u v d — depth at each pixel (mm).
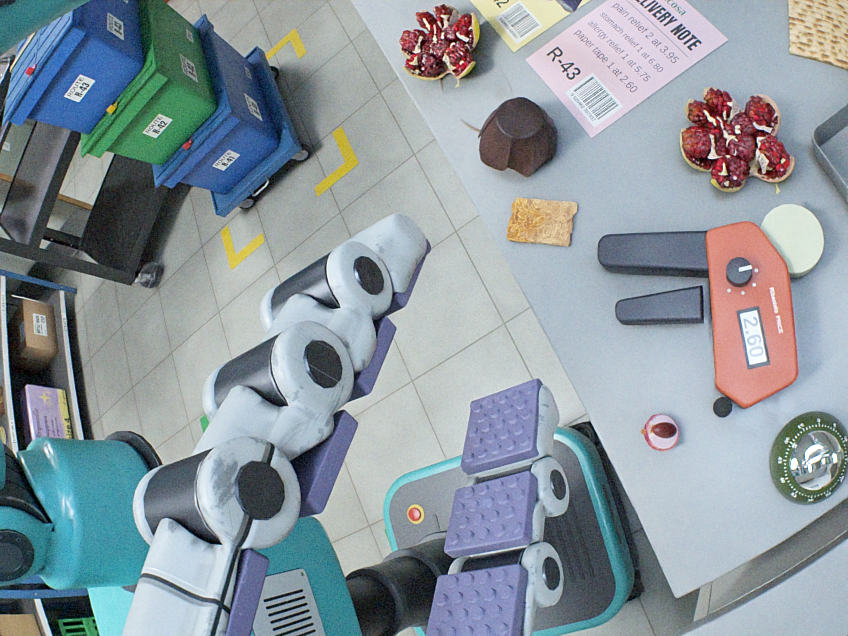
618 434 545
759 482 466
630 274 569
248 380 88
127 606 499
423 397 1683
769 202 506
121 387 2473
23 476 410
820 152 447
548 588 115
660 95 583
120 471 469
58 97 1380
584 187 611
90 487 429
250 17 2536
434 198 1794
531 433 138
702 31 565
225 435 79
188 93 1616
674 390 526
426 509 1345
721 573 464
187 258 2372
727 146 509
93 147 1572
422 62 707
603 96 616
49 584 417
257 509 68
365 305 103
